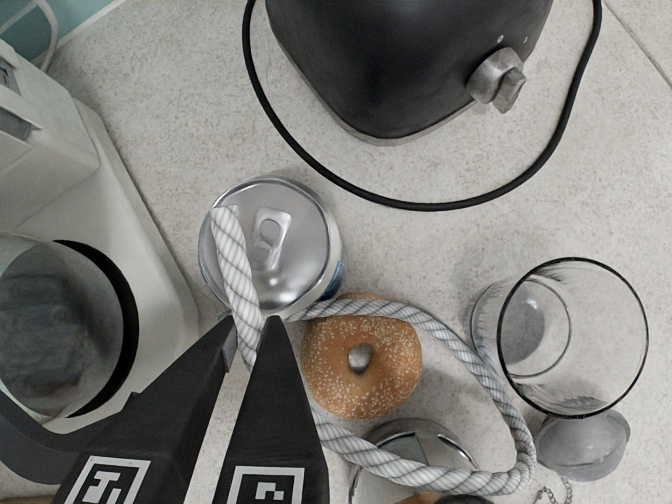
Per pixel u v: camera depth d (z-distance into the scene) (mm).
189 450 112
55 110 238
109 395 254
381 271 295
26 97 214
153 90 315
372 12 186
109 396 255
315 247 188
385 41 194
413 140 281
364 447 170
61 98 255
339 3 190
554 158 298
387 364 265
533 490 277
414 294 293
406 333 268
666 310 285
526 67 305
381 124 254
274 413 114
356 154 304
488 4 186
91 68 319
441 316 291
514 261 292
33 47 308
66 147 233
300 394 122
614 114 299
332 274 191
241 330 152
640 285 287
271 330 153
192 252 302
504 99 233
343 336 267
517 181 291
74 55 321
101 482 92
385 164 302
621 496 274
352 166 303
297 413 114
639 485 274
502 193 291
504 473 179
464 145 301
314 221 189
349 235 298
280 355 139
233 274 144
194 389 124
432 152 302
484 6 186
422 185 300
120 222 269
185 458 109
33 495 289
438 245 295
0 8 257
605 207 293
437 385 287
